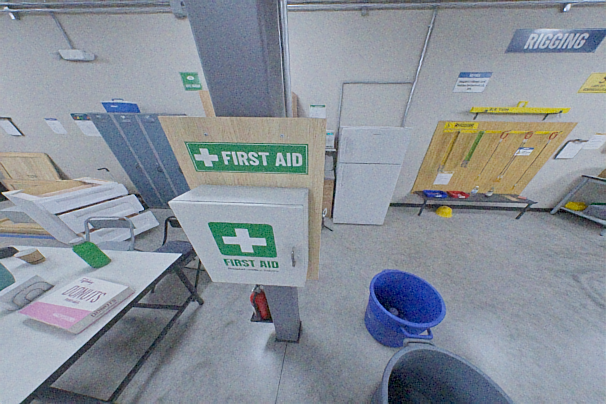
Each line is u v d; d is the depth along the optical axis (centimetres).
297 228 43.8
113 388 105.8
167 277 179.5
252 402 101.3
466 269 194.0
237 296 161.4
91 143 295.3
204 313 147.0
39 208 176.2
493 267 197.2
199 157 47.6
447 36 197.1
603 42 192.8
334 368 115.5
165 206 308.3
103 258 110.7
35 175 329.5
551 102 226.5
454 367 81.9
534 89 219.9
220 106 41.8
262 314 110.2
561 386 109.0
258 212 41.6
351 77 223.5
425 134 257.3
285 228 44.1
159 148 246.8
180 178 273.3
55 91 252.6
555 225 279.0
